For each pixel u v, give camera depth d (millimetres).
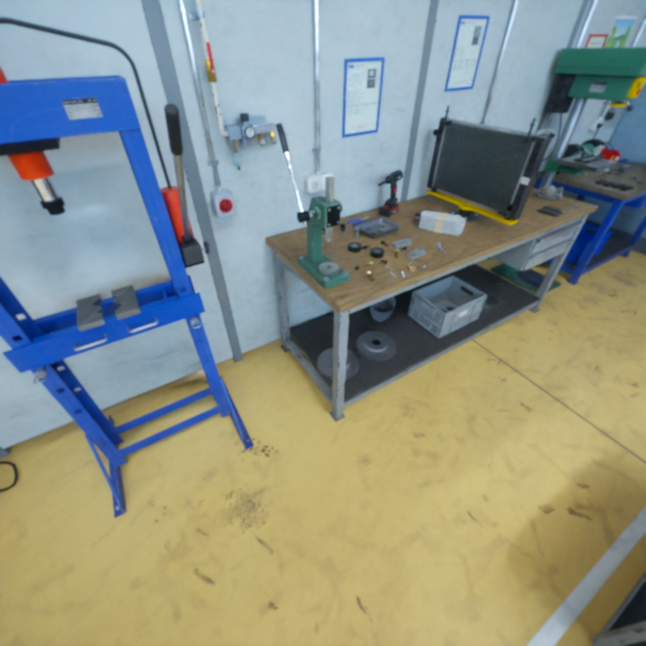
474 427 1855
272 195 1729
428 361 2124
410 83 1783
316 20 1372
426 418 1905
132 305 1244
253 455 1749
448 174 1990
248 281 1950
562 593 1292
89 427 1437
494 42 1915
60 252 1382
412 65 1732
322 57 1488
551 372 2154
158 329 1818
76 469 1707
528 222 1923
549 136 1488
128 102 905
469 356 2276
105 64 1145
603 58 2006
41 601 1299
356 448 1770
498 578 1331
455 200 2008
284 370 2206
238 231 1743
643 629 914
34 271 1372
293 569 1365
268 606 1275
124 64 1169
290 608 1270
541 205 2119
